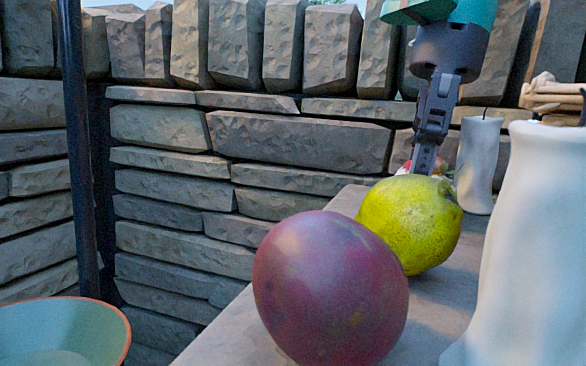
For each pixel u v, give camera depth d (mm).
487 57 481
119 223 772
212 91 629
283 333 135
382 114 542
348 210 401
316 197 613
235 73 616
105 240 822
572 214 111
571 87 167
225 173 654
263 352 167
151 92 666
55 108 646
